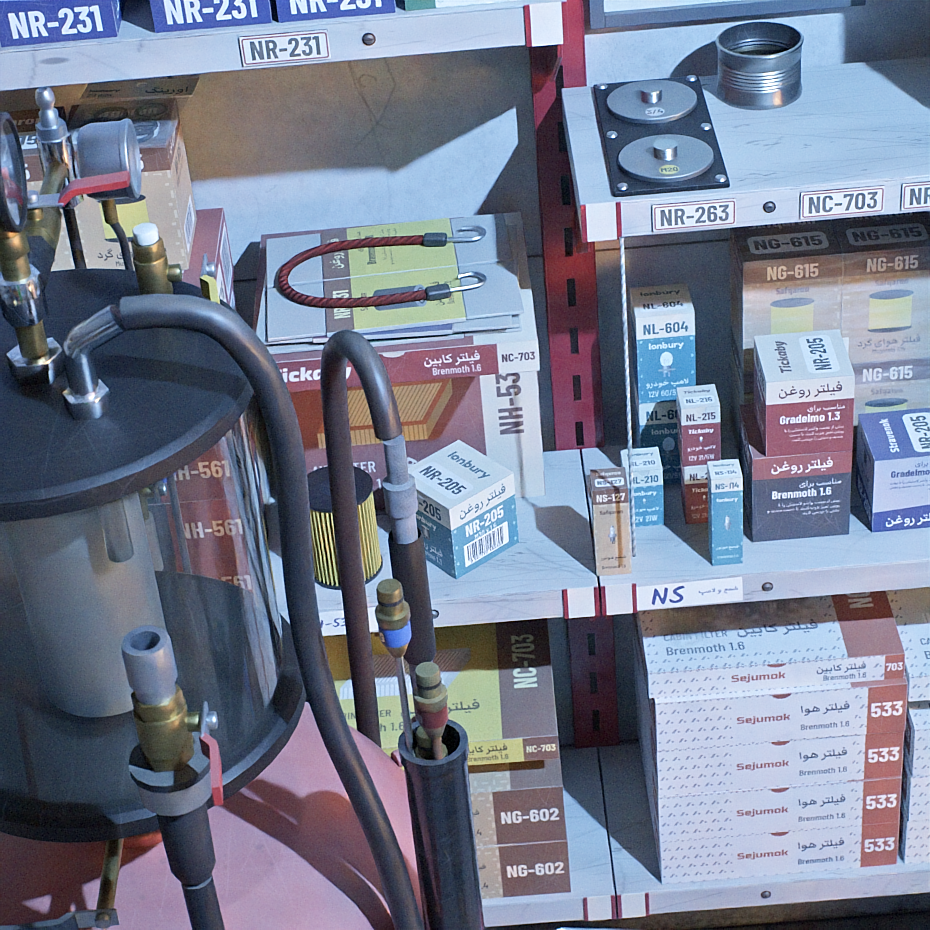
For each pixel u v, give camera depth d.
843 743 1.878
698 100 1.666
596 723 2.151
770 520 1.773
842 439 1.727
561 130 1.767
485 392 1.802
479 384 1.797
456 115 1.756
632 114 1.646
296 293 1.659
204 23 1.466
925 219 1.777
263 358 1.171
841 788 1.908
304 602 1.273
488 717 1.891
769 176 1.562
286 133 1.761
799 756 1.884
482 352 1.625
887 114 1.631
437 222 1.753
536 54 1.699
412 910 1.363
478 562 1.787
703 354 1.900
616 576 1.764
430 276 1.680
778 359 1.719
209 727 1.147
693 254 1.841
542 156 1.752
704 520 1.813
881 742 1.879
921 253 1.743
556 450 1.923
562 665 2.105
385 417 1.403
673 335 1.777
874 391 1.820
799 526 1.778
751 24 1.683
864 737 1.875
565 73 1.710
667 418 1.825
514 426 1.823
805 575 1.755
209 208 1.799
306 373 1.630
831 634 1.854
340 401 1.489
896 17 1.718
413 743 1.300
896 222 1.777
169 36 1.464
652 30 1.718
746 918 2.324
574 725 2.116
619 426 1.942
